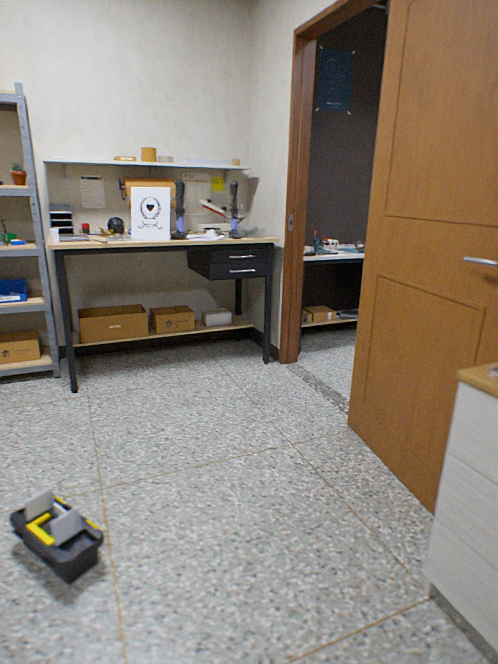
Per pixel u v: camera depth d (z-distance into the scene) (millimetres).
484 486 1055
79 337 2895
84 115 2714
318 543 1504
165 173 3009
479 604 1107
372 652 1149
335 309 3942
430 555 1253
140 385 2699
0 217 2699
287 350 3051
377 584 1350
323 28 2302
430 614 1256
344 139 3472
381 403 1935
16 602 1271
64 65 2597
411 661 1129
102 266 3027
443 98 1439
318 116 3328
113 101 2754
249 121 3131
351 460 1976
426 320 1597
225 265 2717
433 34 1465
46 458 1952
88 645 1155
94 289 3052
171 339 3395
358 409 2145
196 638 1178
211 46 2885
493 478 1029
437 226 1507
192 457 1978
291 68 2527
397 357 1792
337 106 3363
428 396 1614
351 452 2037
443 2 1411
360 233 3803
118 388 2653
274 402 2509
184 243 2542
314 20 2252
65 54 2583
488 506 1050
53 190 2770
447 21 1399
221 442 2100
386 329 1858
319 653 1145
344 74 3308
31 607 1257
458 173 1396
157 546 1480
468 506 1107
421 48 1528
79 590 1313
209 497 1721
